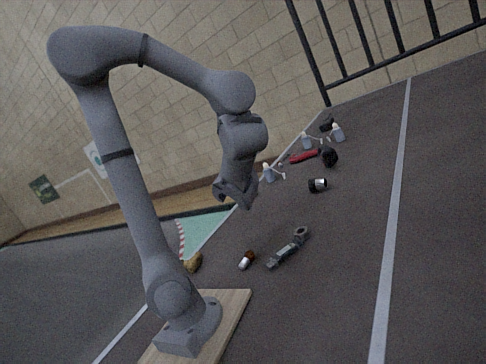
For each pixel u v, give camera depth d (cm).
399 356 29.2
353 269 43.0
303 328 37.6
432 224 43.8
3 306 388.9
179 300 38.9
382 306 35.1
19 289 430.8
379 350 30.5
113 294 259.9
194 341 41.0
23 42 549.8
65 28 33.7
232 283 54.2
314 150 98.4
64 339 226.5
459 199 46.1
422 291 34.5
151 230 40.9
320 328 36.4
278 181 94.1
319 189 71.9
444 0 222.8
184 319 42.8
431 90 106.3
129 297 239.8
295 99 324.4
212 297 49.6
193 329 42.8
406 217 48.1
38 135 715.2
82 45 34.1
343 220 56.0
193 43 357.1
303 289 44.1
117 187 39.0
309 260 49.7
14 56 591.6
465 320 29.3
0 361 243.8
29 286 419.7
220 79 41.7
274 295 45.9
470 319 29.2
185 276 40.7
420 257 39.2
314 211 64.6
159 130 469.7
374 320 33.9
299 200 73.5
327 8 265.5
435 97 97.0
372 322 33.9
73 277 360.6
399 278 37.7
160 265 40.6
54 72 544.8
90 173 669.6
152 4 360.3
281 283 47.7
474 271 33.7
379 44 258.2
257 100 349.5
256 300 46.8
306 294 42.8
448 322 29.9
